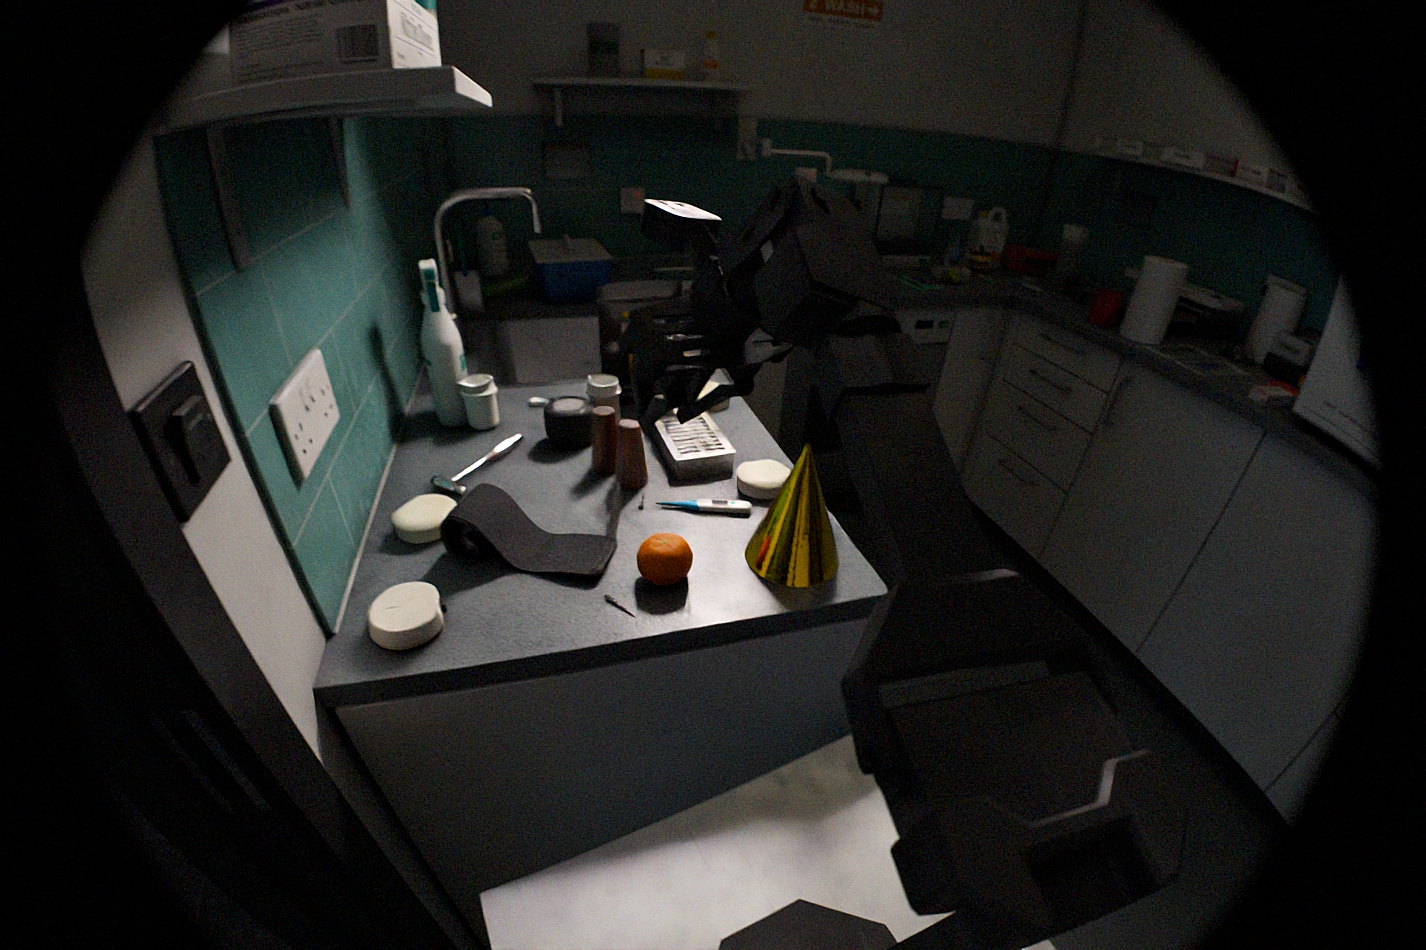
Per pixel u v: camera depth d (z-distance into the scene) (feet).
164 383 1.114
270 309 1.674
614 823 2.611
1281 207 4.821
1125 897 0.557
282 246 1.778
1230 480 4.339
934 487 0.837
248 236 1.537
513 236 6.515
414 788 2.108
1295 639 3.861
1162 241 6.323
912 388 0.922
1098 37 6.441
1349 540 3.393
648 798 2.557
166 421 1.108
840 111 6.659
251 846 1.446
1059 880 0.575
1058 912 0.550
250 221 1.550
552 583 2.189
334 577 1.994
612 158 6.331
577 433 2.971
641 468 2.711
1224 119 5.174
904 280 6.523
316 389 1.941
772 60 6.169
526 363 4.981
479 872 2.583
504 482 2.755
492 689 1.913
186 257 1.210
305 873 1.577
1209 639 4.627
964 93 6.859
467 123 5.752
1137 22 5.800
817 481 2.140
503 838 2.457
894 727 0.663
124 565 0.936
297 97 1.130
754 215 1.162
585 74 5.805
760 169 6.804
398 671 1.812
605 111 6.061
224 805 1.322
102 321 0.927
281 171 1.771
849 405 0.899
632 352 1.306
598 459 2.813
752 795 2.071
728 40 5.949
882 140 6.950
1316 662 3.672
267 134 1.649
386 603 1.928
